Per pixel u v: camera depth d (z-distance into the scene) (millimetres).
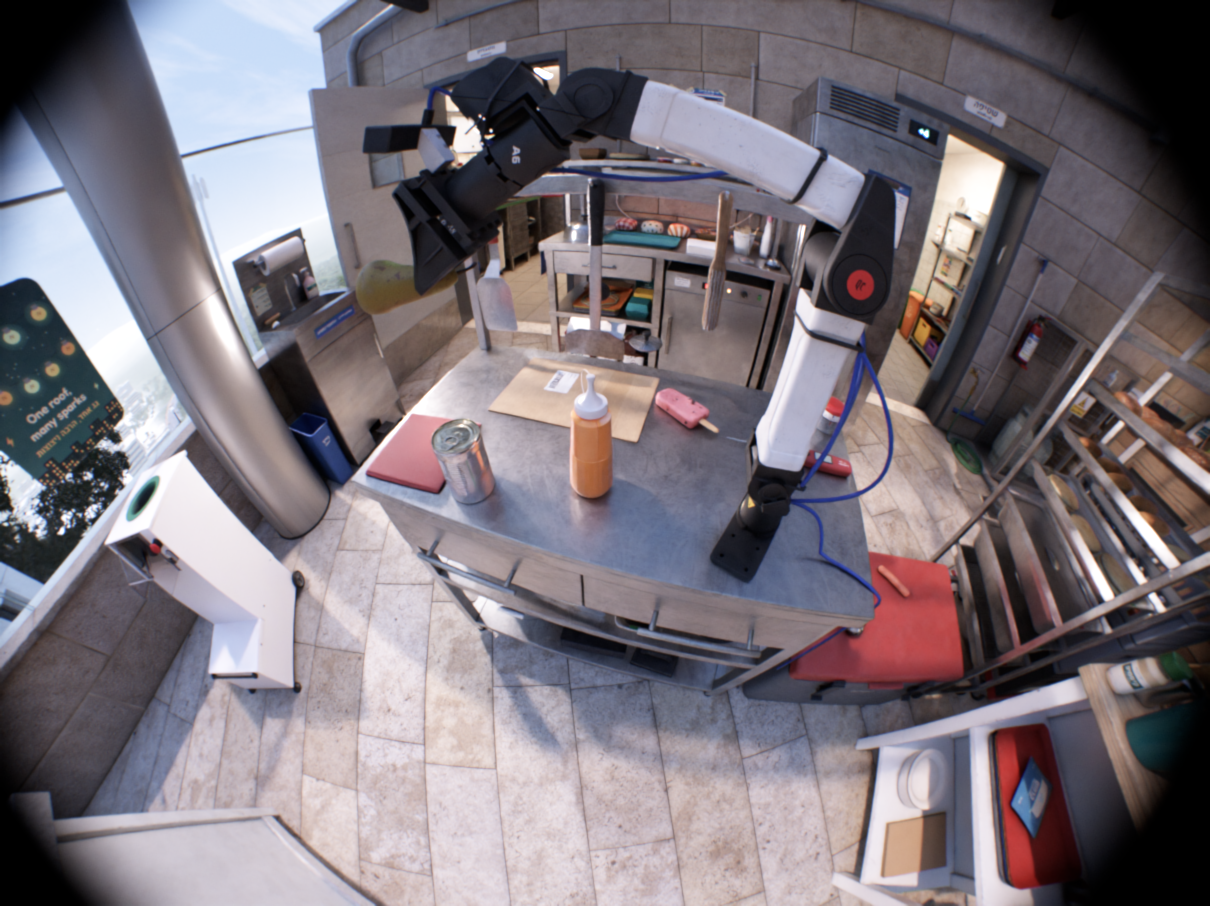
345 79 1315
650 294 1871
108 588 531
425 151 228
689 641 487
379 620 1198
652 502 542
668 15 868
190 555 622
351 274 1640
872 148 749
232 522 894
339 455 1622
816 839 539
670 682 962
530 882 543
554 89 3251
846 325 249
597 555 482
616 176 273
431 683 1044
